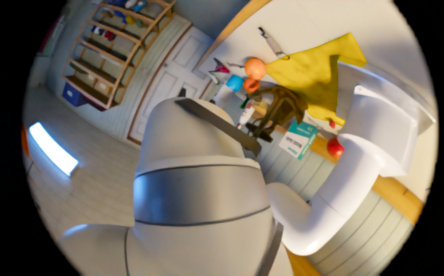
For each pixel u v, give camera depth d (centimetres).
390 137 6.6
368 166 9.4
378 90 8.2
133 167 160.7
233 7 94.0
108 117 161.7
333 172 14.4
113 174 119.7
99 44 104.4
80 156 88.0
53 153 40.0
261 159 84.9
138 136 205.5
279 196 19.1
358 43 7.0
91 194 69.7
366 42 5.8
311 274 18.1
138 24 107.0
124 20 95.9
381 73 6.4
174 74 193.6
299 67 21.5
